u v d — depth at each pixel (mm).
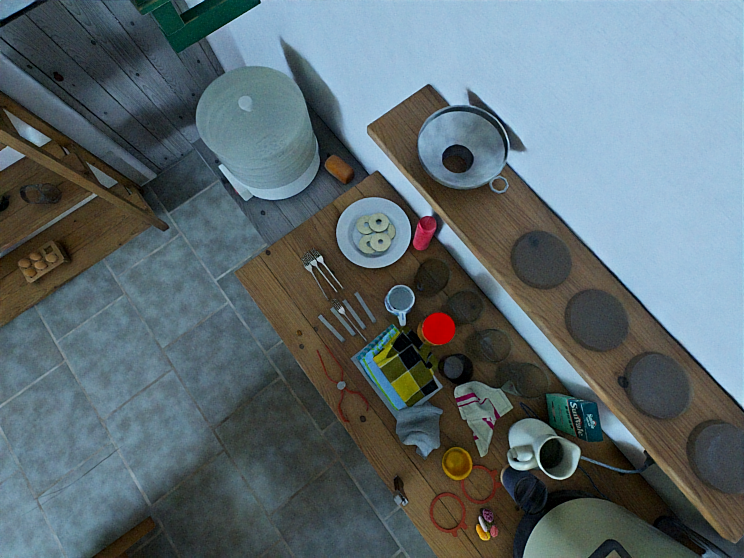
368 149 1073
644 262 463
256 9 1104
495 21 417
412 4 514
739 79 270
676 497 841
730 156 307
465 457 912
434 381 969
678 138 333
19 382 1748
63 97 1388
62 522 1613
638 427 476
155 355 1774
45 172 1444
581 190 473
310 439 1686
